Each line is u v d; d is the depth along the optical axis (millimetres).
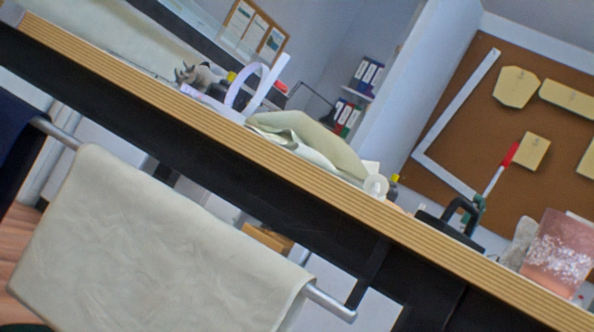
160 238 977
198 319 933
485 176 3555
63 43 1102
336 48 6894
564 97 3458
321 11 6422
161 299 958
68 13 1568
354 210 892
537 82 3527
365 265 886
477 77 3646
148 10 1549
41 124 1098
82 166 1041
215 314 927
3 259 3417
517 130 3545
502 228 3480
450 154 3636
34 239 1048
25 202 4658
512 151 3230
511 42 3639
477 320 862
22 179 1138
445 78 3716
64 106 4682
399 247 911
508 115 3574
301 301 929
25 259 1048
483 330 857
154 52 1812
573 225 822
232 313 920
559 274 823
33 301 1027
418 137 3710
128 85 1045
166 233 974
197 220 964
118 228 1003
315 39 6540
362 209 889
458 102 3655
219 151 1026
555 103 3466
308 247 952
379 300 3149
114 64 1061
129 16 1695
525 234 914
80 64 1142
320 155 1039
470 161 3595
